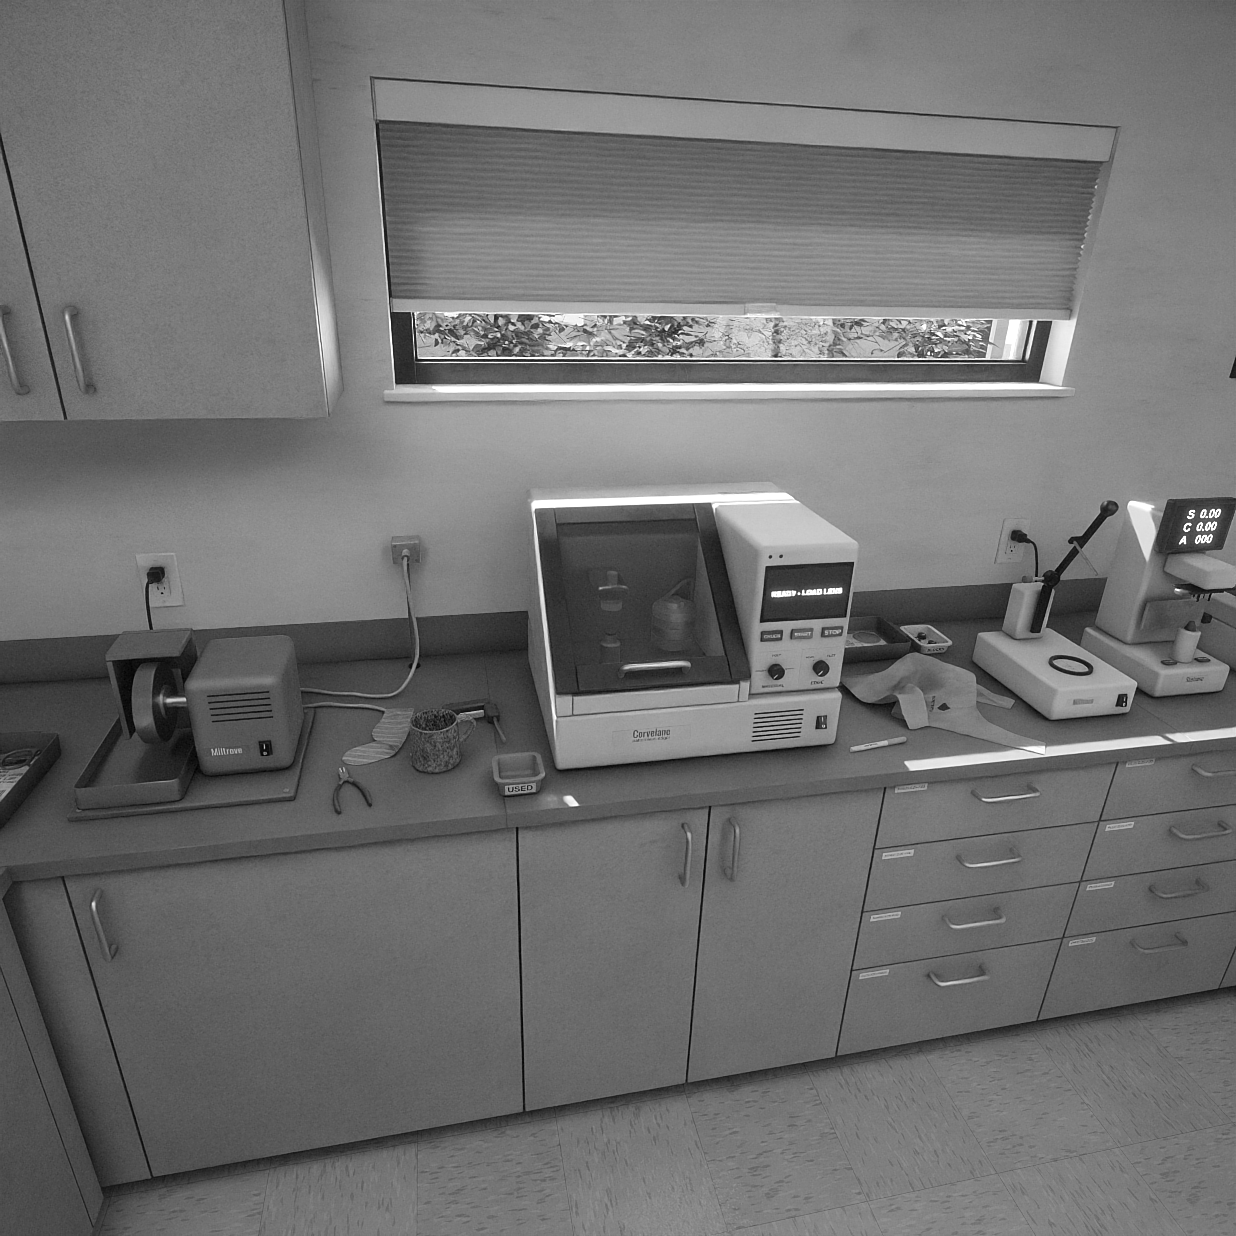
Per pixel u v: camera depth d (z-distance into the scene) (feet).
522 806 4.859
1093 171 6.257
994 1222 5.648
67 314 4.223
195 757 5.027
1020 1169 5.981
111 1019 4.881
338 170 5.206
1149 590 6.350
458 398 5.810
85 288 4.290
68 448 5.511
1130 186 6.290
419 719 5.219
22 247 4.167
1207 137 6.263
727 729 5.246
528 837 4.980
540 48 5.171
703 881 5.431
